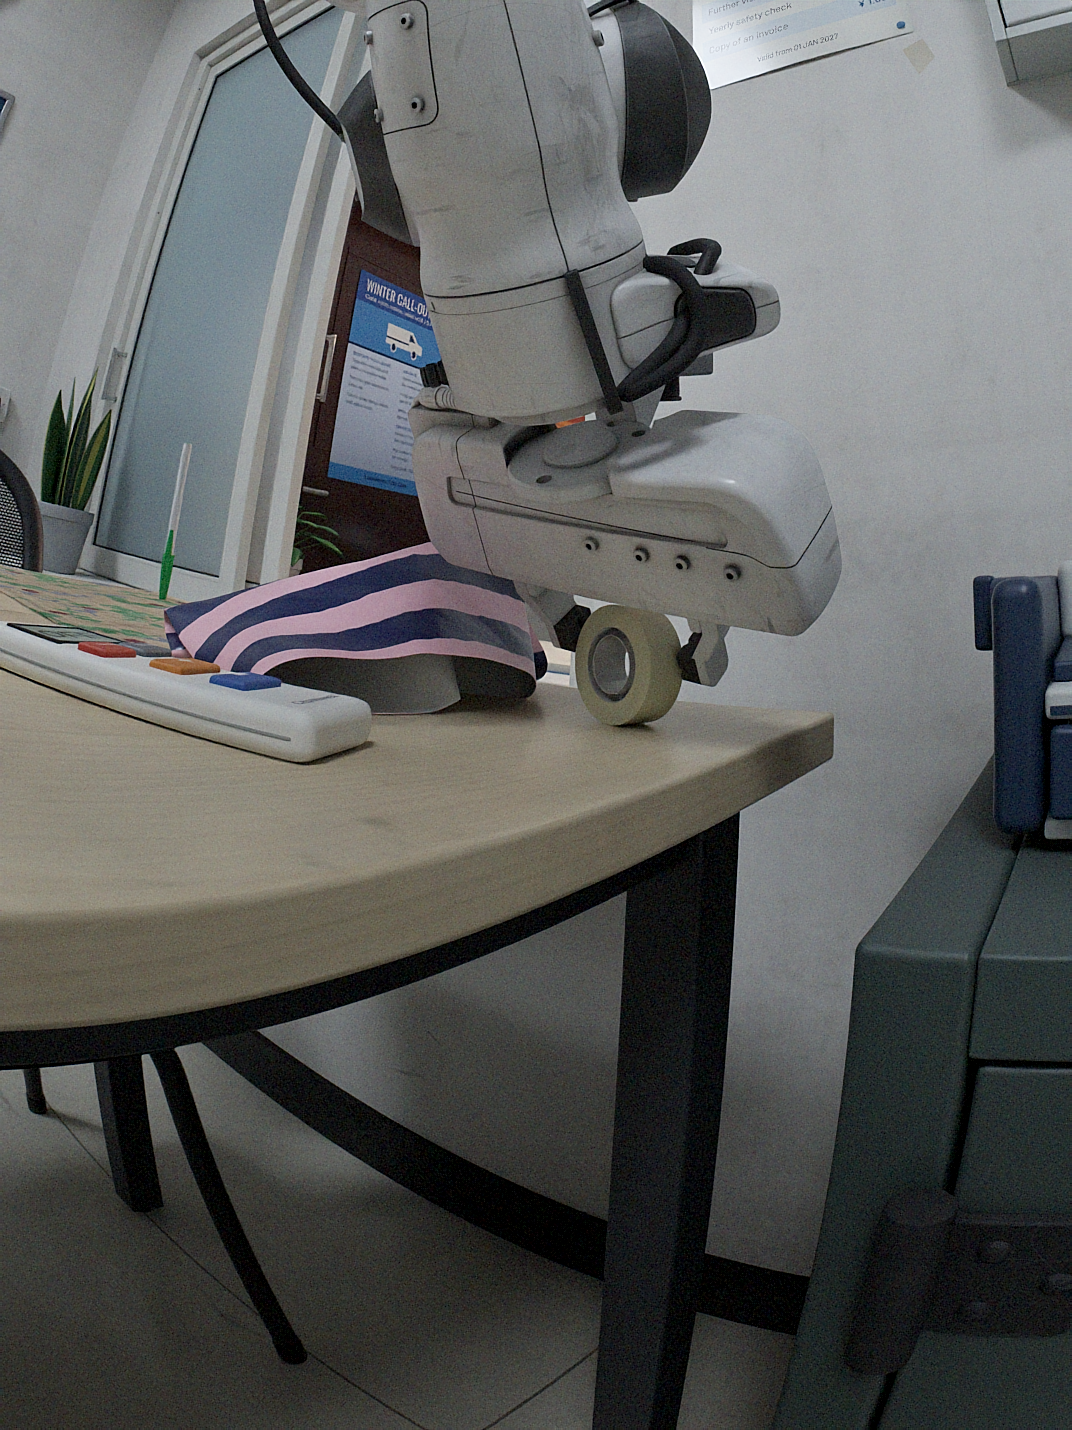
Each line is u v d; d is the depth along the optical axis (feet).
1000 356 1.999
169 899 0.299
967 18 2.456
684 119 1.215
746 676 2.003
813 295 2.382
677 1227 0.616
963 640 1.750
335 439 7.917
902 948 0.508
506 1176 1.491
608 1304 0.535
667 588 0.945
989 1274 0.250
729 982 0.908
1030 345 1.964
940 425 2.016
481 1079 1.735
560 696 1.271
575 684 2.351
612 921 1.845
